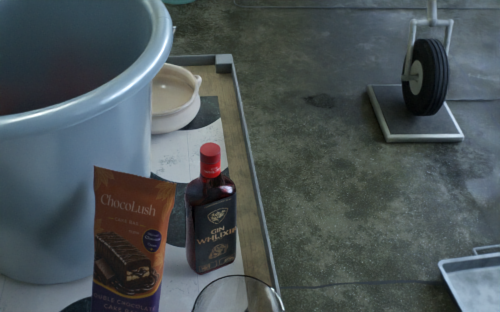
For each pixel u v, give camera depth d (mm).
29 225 487
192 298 578
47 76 644
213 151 495
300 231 1683
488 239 1684
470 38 2603
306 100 2190
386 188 1835
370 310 1485
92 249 550
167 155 742
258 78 2294
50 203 471
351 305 1494
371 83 2294
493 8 2831
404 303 1505
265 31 2588
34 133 382
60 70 642
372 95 2171
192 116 775
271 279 595
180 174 716
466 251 1647
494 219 1747
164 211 459
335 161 1926
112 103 408
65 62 635
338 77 2319
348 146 1989
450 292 1514
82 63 634
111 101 407
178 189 696
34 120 379
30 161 425
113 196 464
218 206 530
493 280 1567
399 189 1833
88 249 546
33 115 381
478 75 2367
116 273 489
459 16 2765
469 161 1950
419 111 1968
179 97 832
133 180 462
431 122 2048
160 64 449
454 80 2332
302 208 1755
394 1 2865
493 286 1552
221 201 528
